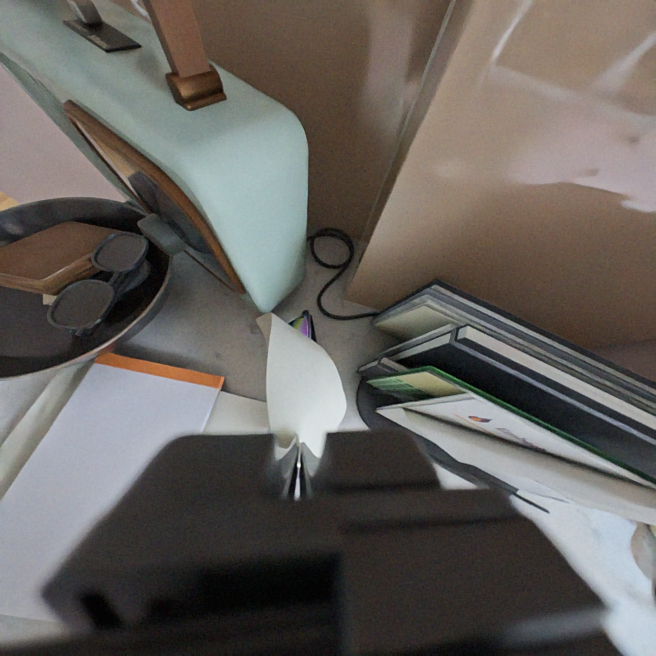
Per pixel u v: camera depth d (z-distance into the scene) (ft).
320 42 0.559
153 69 0.383
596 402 0.375
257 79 0.665
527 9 0.233
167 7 0.271
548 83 0.274
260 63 0.630
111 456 0.619
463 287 0.685
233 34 0.591
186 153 0.309
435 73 0.372
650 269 0.458
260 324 0.864
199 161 0.315
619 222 0.394
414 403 0.564
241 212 0.403
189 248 0.759
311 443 0.544
